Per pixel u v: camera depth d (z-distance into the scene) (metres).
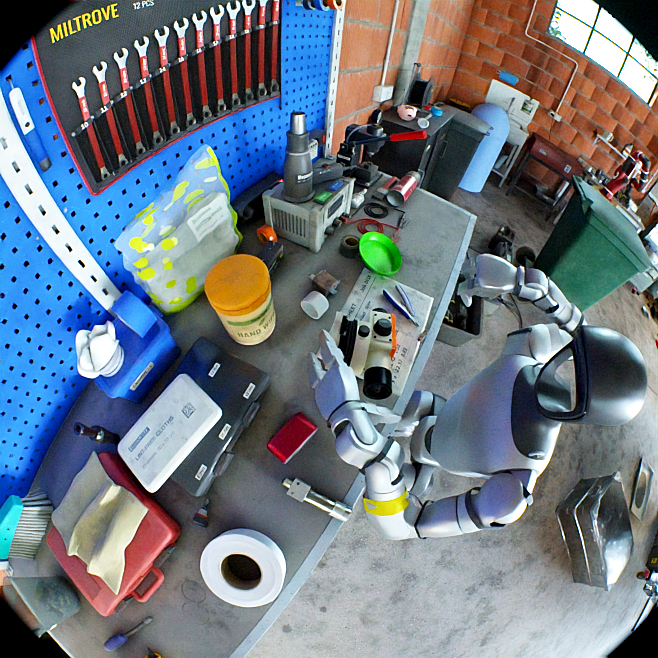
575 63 1.151
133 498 0.364
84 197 0.325
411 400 0.814
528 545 1.064
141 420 0.429
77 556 0.273
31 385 0.342
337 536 1.123
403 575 1.025
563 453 1.347
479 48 1.752
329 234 0.733
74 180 0.286
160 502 0.426
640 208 1.826
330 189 0.677
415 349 0.637
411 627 0.856
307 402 0.561
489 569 1.013
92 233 0.382
